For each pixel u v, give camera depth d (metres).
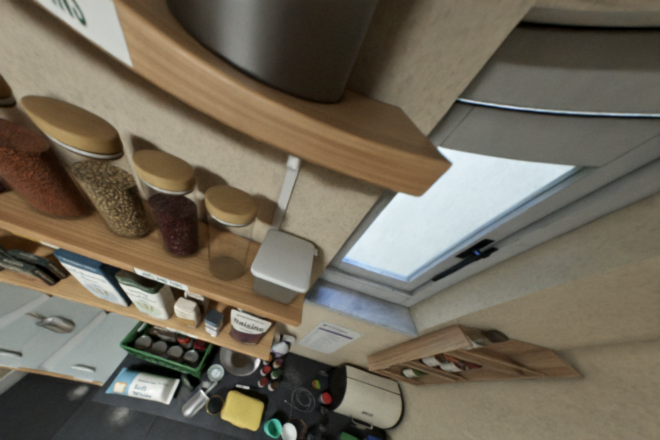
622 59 0.371
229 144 0.397
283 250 0.417
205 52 0.172
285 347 1.015
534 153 0.451
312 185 0.416
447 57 0.293
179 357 0.902
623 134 0.435
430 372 0.803
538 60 0.369
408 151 0.169
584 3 0.275
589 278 0.483
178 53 0.159
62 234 0.400
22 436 1.391
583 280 0.488
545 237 0.538
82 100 0.424
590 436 0.601
